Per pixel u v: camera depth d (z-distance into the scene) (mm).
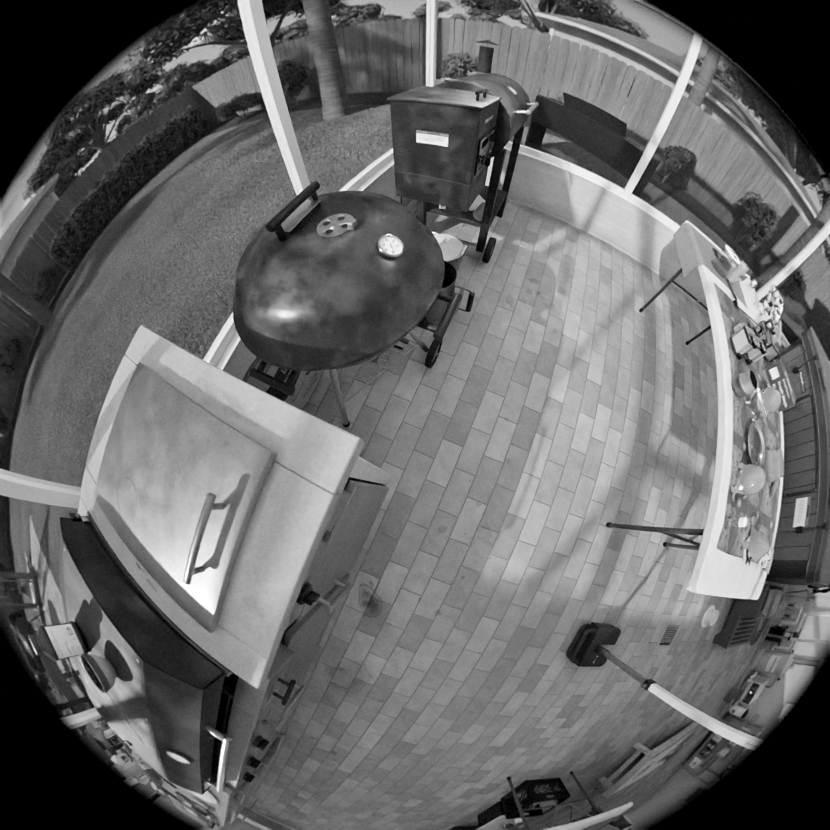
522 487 1257
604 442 1307
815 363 548
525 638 1060
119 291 1682
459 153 722
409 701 963
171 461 369
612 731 764
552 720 876
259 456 374
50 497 268
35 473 1129
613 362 1425
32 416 1327
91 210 1793
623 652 983
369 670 1018
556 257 1623
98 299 1699
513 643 1055
